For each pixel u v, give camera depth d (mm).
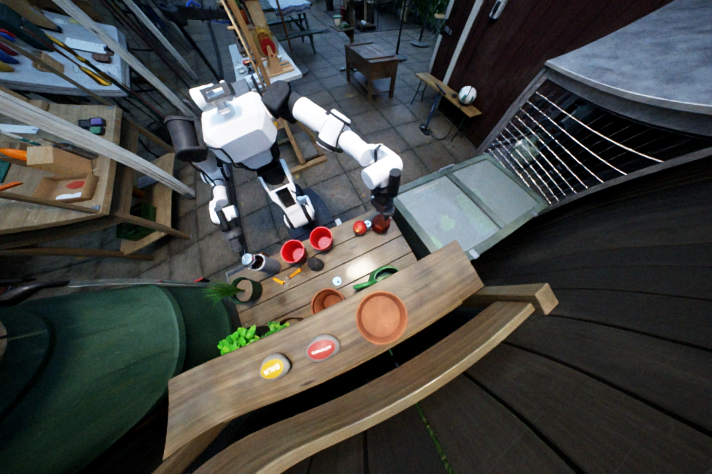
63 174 972
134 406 398
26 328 321
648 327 195
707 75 506
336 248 807
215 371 332
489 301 358
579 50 618
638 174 545
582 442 139
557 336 241
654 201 505
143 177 1582
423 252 799
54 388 316
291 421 244
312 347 342
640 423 140
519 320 236
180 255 1580
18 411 301
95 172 1027
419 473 167
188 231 1672
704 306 203
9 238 932
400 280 416
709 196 430
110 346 361
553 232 767
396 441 220
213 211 692
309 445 180
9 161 993
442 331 535
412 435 219
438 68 2290
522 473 136
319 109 523
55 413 319
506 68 1275
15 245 968
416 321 387
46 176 963
